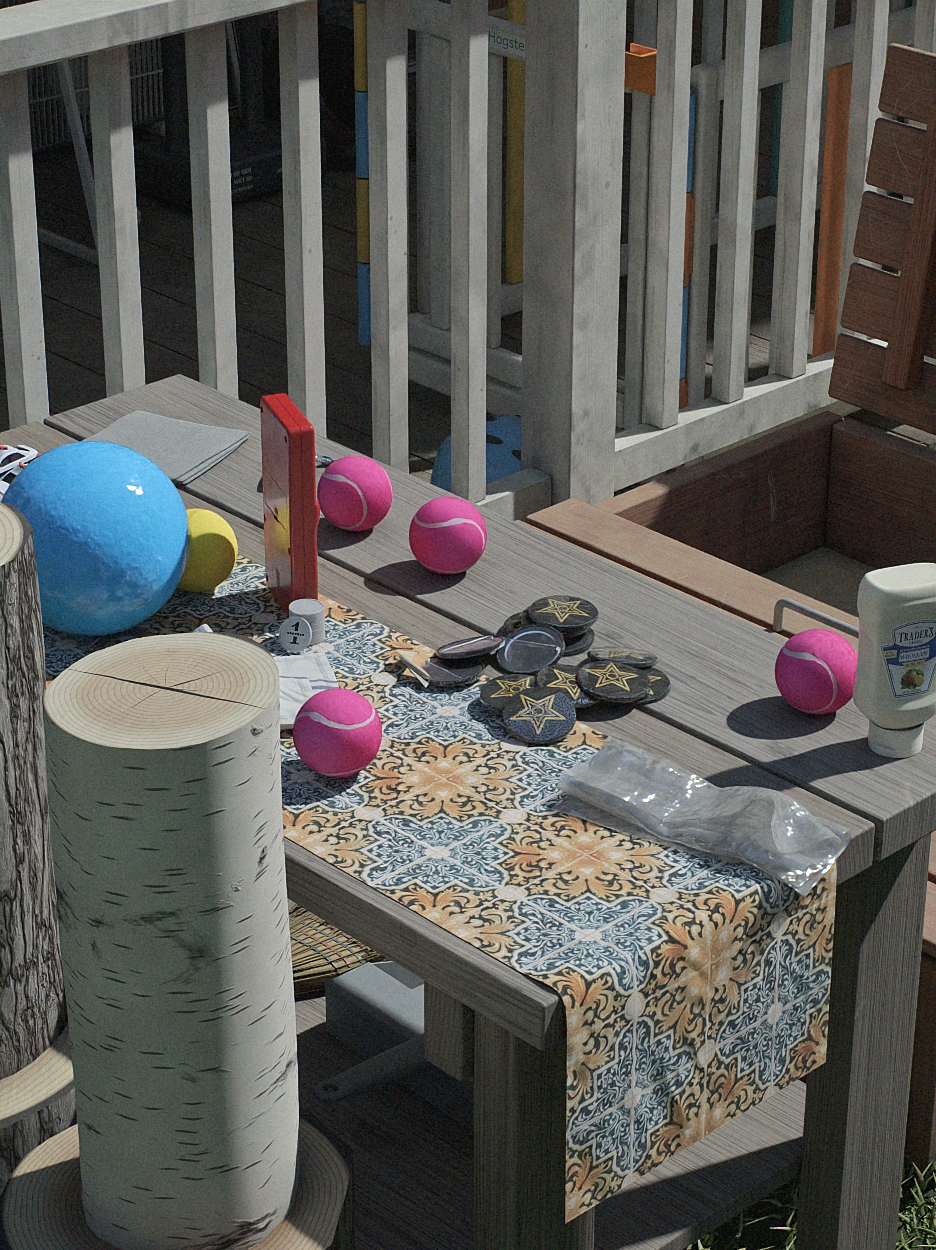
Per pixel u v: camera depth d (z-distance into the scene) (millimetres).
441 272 4200
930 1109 2644
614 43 3473
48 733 1808
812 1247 2452
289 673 2353
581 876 2084
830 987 2335
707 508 3551
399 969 2626
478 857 2106
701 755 2241
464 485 3601
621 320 4615
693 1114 2096
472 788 2194
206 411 2845
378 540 2584
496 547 2571
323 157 5196
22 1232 1981
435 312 4238
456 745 2252
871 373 3641
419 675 2338
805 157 3842
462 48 3358
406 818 2155
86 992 1879
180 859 1802
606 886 2072
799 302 3935
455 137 3414
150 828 1790
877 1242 2476
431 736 2265
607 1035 1991
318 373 3356
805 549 3720
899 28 3996
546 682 2301
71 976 1892
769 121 5554
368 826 2145
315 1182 2029
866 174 3604
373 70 3287
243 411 2845
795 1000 2141
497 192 4069
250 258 4870
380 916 2046
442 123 4099
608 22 3454
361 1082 2412
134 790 1779
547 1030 1953
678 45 3597
